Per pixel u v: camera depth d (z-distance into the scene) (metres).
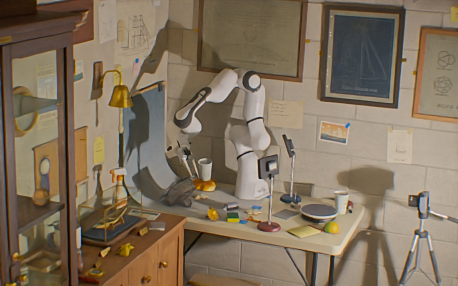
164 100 4.399
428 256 4.157
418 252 3.800
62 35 2.612
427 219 4.110
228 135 4.409
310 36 4.100
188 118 3.880
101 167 3.857
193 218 3.917
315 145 4.240
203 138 4.470
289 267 4.471
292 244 3.704
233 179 4.464
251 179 4.204
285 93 4.227
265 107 4.288
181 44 4.379
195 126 3.944
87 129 3.679
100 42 3.681
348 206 4.106
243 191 4.215
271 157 3.756
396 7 3.904
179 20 4.346
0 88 2.328
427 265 4.171
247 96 4.121
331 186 4.260
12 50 2.359
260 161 3.699
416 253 3.814
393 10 3.894
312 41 4.103
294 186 4.339
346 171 4.209
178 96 4.462
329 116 4.172
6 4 2.480
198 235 4.242
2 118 2.356
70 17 2.596
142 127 4.174
